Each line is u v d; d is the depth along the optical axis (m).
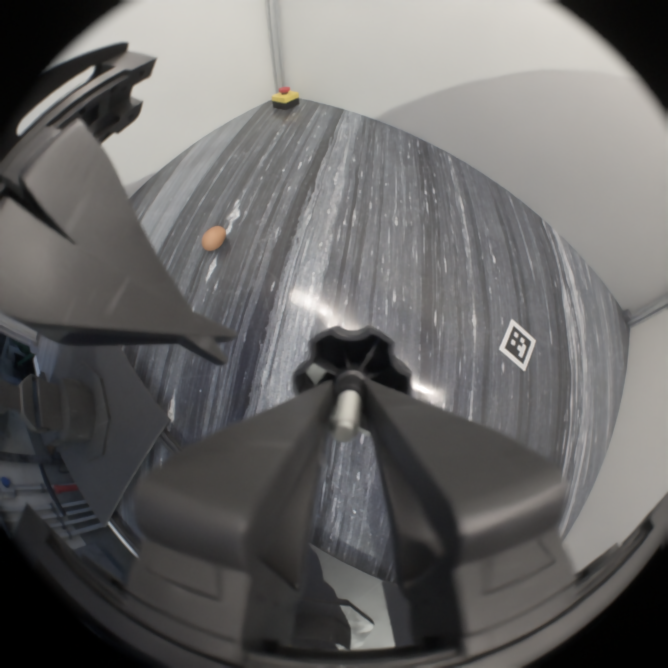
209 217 0.502
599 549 0.152
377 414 0.074
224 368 0.405
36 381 0.212
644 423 0.250
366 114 0.640
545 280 0.477
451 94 0.425
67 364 0.361
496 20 0.145
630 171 0.204
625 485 0.210
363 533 0.327
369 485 0.354
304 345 0.420
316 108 0.665
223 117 0.619
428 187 0.541
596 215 0.383
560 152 0.348
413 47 0.344
